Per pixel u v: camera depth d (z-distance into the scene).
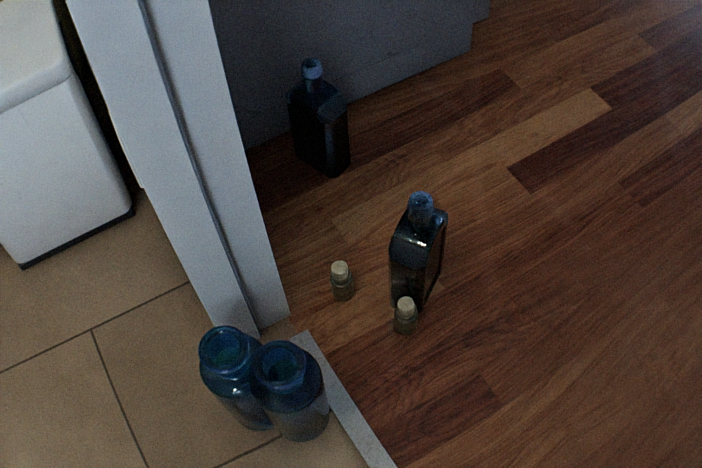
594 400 0.874
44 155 0.887
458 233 1.066
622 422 0.848
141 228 1.078
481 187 1.124
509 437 0.847
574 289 0.994
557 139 1.190
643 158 1.158
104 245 1.056
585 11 1.434
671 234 1.051
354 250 1.049
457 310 0.979
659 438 0.826
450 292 0.998
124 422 0.858
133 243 1.059
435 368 0.919
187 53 0.551
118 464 0.814
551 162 1.156
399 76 1.277
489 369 0.915
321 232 1.072
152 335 0.952
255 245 0.803
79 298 0.989
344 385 0.905
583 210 1.089
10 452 0.807
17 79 0.783
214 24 0.953
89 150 0.934
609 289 0.991
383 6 1.122
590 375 0.900
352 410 0.878
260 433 0.857
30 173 0.892
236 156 0.676
